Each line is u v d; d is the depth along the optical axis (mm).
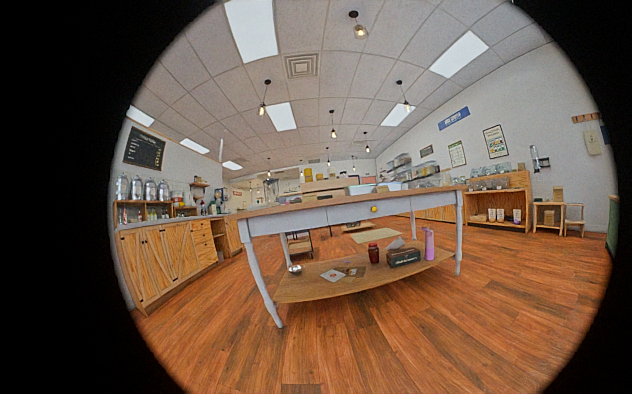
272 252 2435
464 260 1250
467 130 2423
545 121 702
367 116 3479
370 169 7921
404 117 3607
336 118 3375
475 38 616
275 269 1645
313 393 240
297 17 498
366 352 504
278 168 6588
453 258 1086
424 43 1071
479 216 2184
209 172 2019
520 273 666
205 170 1866
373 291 1090
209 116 1456
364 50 1311
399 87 2296
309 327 698
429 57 1361
